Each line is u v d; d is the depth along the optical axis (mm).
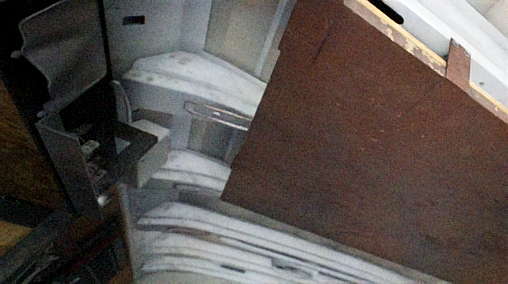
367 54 395
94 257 911
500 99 584
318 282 1824
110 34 484
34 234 436
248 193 724
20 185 406
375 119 487
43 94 283
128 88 568
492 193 619
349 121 496
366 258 1592
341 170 609
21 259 418
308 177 642
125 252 1105
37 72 264
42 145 318
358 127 505
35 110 285
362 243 895
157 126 712
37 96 278
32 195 428
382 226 791
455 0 514
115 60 528
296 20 364
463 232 771
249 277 1924
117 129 557
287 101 475
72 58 276
